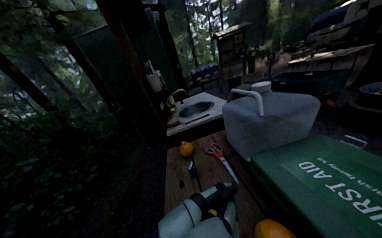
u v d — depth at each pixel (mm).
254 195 273
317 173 198
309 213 159
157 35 1287
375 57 1384
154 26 1243
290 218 194
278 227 165
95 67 1343
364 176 174
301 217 166
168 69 1484
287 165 227
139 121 1797
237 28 4297
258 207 250
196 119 655
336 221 145
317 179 190
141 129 1873
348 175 181
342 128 1168
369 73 1452
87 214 1279
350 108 1095
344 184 173
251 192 281
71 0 16244
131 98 1600
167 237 70
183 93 2788
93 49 1259
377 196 151
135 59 542
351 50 1823
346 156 206
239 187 300
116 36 414
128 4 600
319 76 1561
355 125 1076
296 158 234
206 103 927
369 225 134
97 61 1319
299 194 181
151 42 1312
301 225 171
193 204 93
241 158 381
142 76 560
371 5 5077
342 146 224
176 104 1213
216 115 624
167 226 76
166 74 1513
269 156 259
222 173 354
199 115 708
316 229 146
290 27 9681
